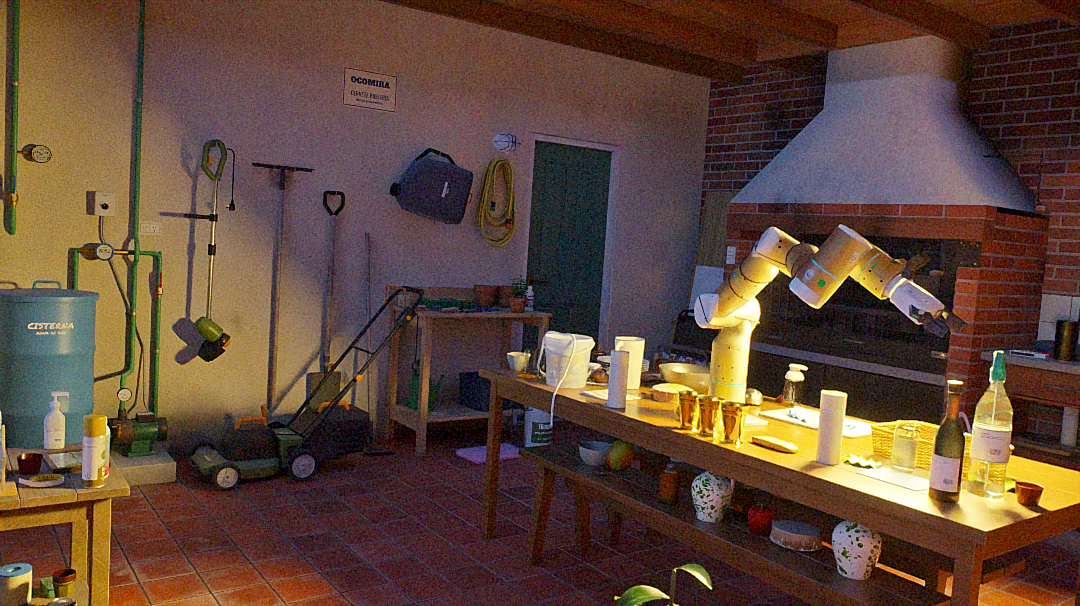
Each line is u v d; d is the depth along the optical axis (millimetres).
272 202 4756
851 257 2100
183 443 4605
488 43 5472
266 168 4717
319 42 4821
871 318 5408
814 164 5134
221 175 4579
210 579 3092
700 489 2721
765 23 4682
